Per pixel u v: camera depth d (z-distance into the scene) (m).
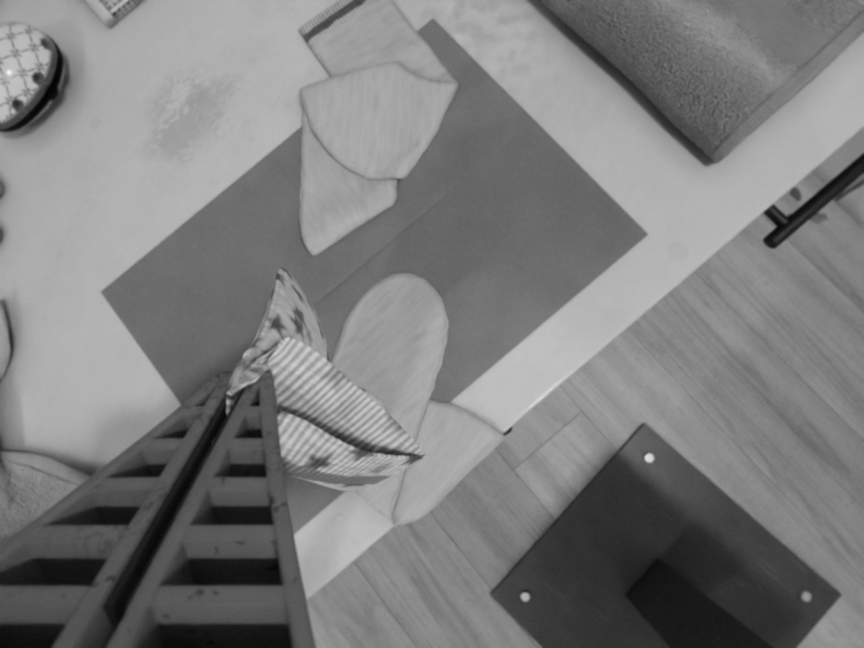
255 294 0.375
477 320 0.356
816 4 0.350
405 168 0.367
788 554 1.113
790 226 0.444
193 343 0.374
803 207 0.447
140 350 0.378
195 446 0.104
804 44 0.346
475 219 0.367
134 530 0.084
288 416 0.129
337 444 0.133
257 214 0.384
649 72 0.345
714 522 1.136
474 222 0.367
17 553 0.082
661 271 0.350
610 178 0.363
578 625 1.131
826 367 1.173
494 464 1.211
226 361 0.369
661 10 0.335
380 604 1.189
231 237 0.383
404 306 0.360
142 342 0.377
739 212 0.351
